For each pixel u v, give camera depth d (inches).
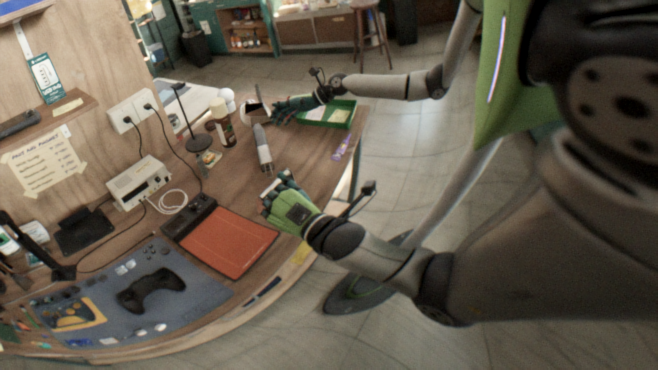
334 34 85.95
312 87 75.77
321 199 16.24
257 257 13.18
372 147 38.77
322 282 13.44
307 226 9.72
